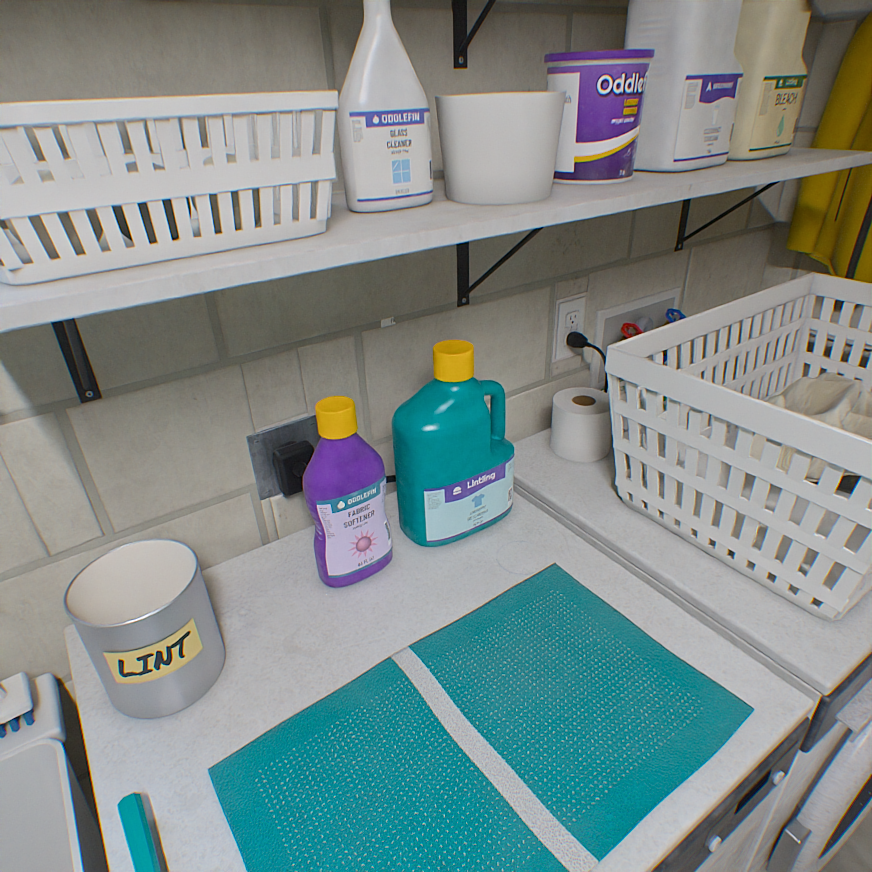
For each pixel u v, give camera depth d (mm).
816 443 665
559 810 573
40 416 719
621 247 1180
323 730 652
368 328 930
